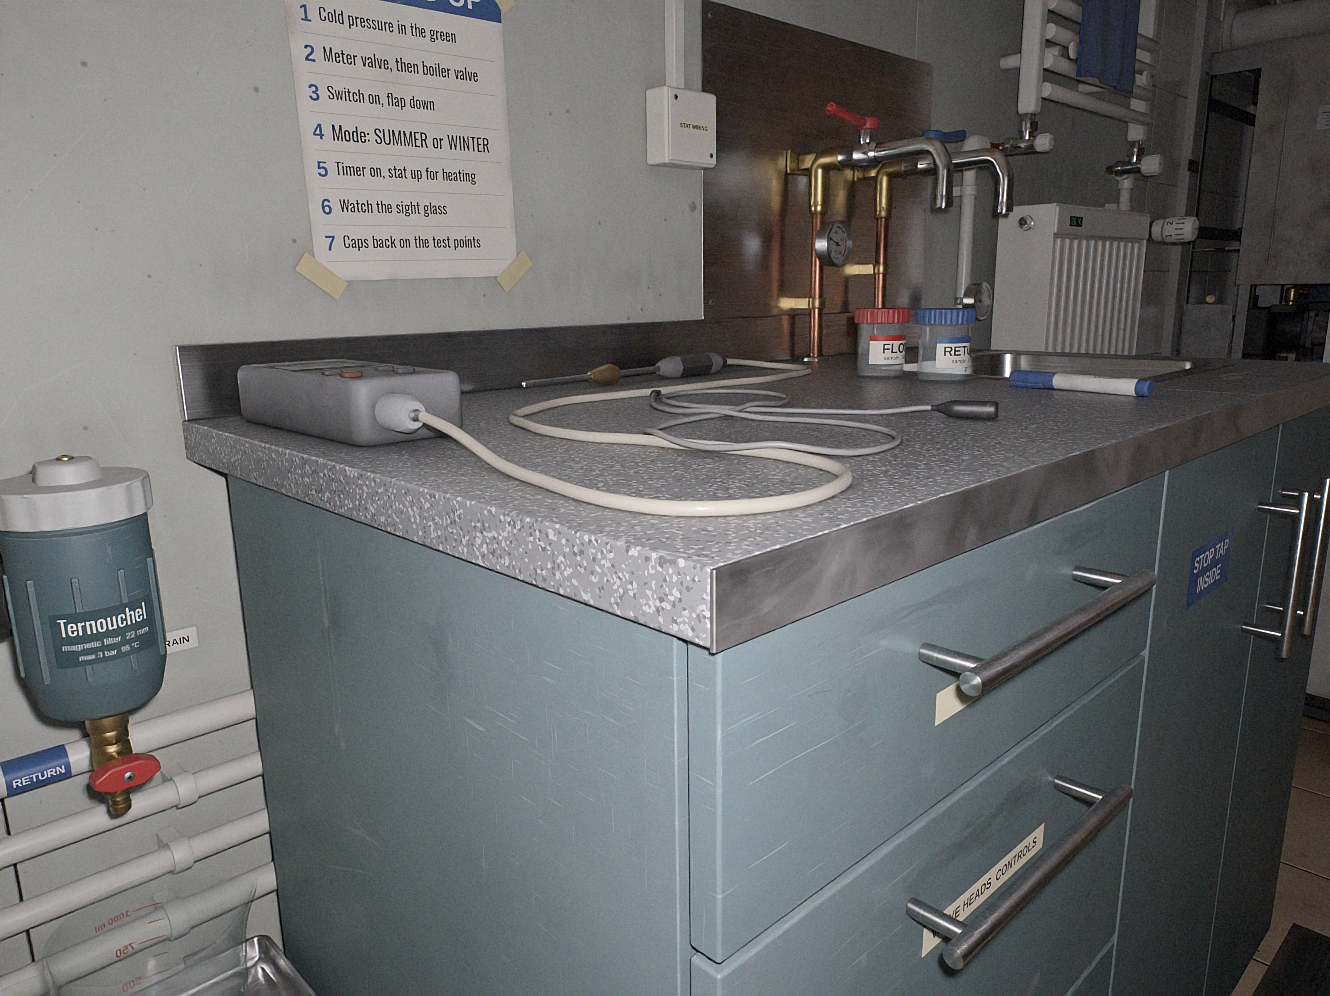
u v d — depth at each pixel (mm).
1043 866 519
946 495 446
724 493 455
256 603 705
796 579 369
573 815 438
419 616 517
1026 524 510
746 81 1129
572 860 445
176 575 761
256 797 838
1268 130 2163
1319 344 2203
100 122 677
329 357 811
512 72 907
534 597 431
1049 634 470
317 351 803
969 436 613
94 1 664
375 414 600
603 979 443
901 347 988
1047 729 594
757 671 371
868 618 423
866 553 402
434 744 530
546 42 928
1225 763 936
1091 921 714
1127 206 1877
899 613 441
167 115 707
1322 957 1366
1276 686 1048
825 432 638
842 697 418
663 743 381
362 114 808
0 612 580
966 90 1479
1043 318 1512
